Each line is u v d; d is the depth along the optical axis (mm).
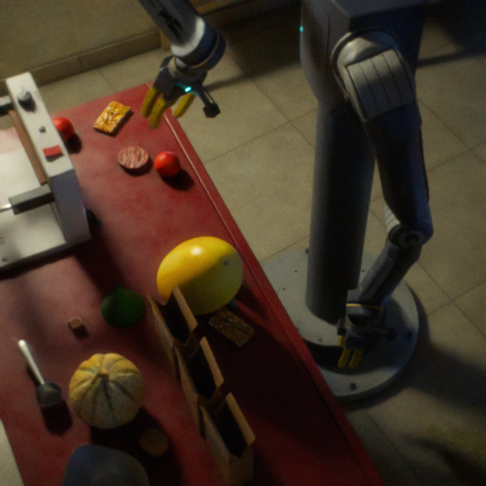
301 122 3630
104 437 1922
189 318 1887
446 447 2890
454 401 2975
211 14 3847
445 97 3693
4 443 2915
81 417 1874
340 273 2780
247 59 3821
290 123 3628
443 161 3515
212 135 3599
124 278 2134
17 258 2143
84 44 3705
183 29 1929
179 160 2323
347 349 2657
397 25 1978
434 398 2982
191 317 1882
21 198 2020
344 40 1971
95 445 1848
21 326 2068
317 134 2412
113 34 3729
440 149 3547
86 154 2337
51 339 2049
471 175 3476
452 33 3890
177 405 1959
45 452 1905
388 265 2400
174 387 1982
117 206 2247
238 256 1952
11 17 3477
